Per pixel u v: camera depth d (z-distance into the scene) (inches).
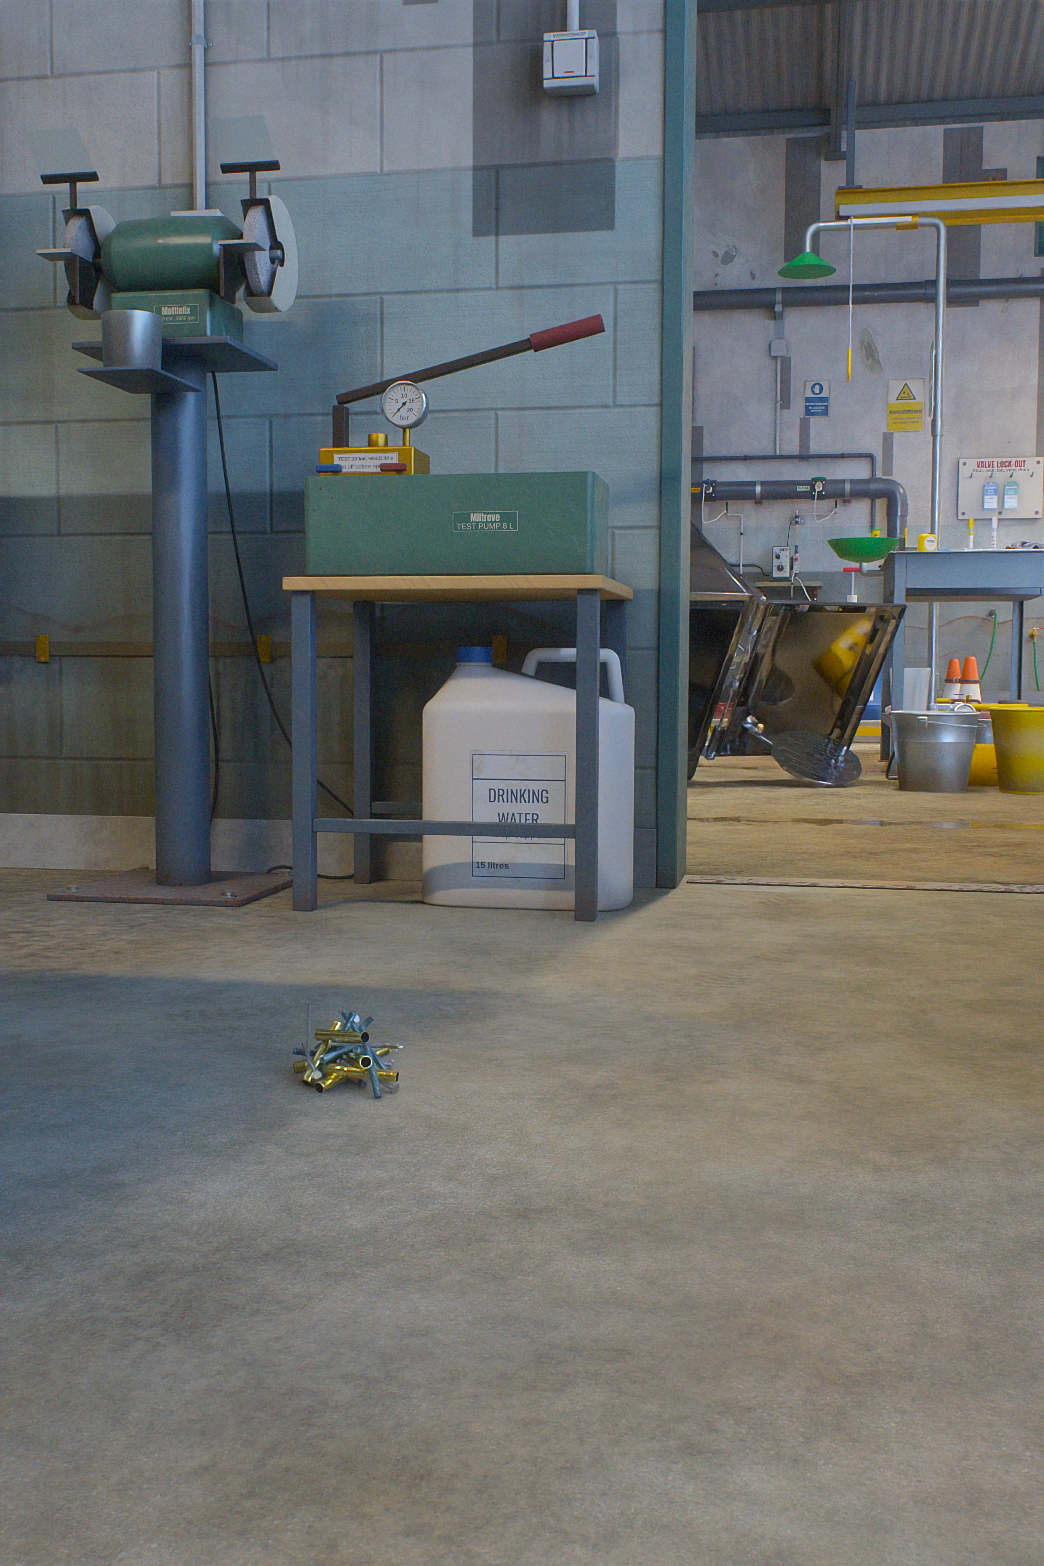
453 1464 27.45
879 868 112.64
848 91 300.09
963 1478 27.06
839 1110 49.91
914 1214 40.31
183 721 97.32
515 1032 60.58
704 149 350.01
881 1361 31.66
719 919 88.78
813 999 67.03
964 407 342.91
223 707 106.75
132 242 95.01
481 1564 24.37
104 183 105.93
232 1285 35.42
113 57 105.23
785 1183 42.72
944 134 340.00
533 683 92.53
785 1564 24.41
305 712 90.19
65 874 107.03
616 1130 47.60
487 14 100.21
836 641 199.13
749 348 350.96
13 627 109.36
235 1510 25.91
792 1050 57.86
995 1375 31.05
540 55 99.73
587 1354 31.92
